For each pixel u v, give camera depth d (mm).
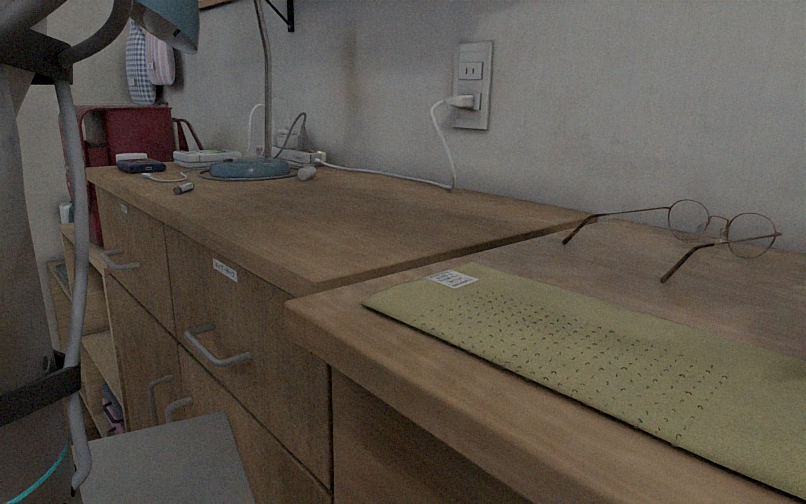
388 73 983
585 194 722
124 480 463
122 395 1280
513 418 260
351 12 1034
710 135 593
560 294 397
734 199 586
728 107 575
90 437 1724
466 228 625
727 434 236
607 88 672
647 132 644
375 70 1010
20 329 270
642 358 304
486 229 622
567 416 262
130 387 1181
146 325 967
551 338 328
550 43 722
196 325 744
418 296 390
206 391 762
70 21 1874
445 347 332
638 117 649
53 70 275
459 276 434
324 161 1133
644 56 631
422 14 892
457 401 274
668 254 532
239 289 602
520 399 276
